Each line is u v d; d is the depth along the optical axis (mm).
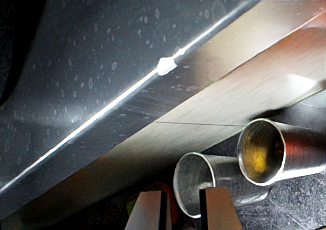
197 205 585
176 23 110
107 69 130
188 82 125
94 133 146
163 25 113
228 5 98
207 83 129
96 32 134
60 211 895
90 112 137
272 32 109
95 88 135
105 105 132
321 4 102
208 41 106
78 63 141
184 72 119
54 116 152
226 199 153
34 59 162
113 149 600
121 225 851
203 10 104
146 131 562
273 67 466
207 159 544
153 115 143
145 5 118
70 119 145
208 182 612
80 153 162
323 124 557
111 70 129
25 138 168
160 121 540
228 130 640
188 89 130
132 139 579
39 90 159
